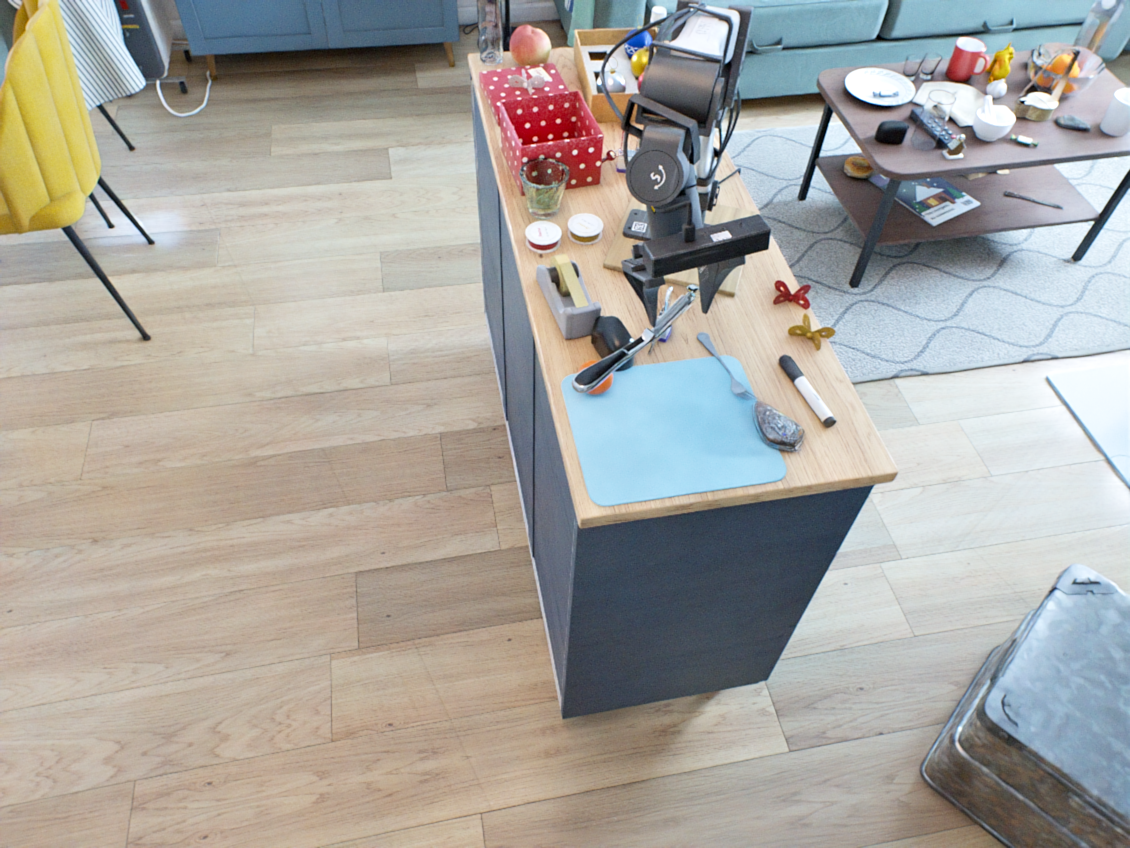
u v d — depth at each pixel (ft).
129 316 7.738
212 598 6.329
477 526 6.793
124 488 6.915
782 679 6.081
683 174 2.666
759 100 10.981
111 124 9.489
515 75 5.504
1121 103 7.760
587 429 3.886
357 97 10.699
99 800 5.444
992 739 4.940
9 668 5.961
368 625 6.231
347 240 8.964
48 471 6.996
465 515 6.855
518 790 5.547
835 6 9.640
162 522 6.726
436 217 9.260
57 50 6.364
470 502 6.936
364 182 9.606
